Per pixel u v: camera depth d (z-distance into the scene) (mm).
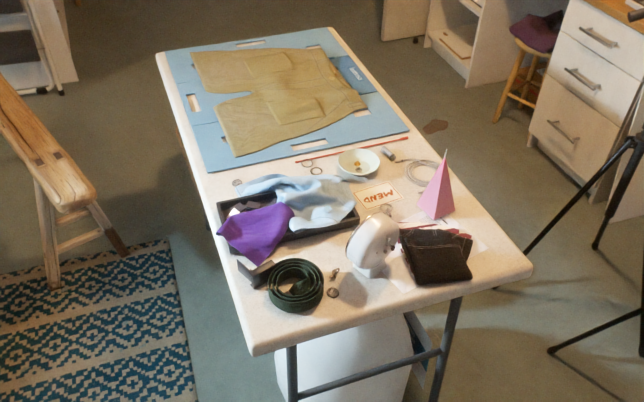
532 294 2159
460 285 1226
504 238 1326
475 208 1399
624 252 2321
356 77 1836
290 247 1299
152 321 2053
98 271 2225
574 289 2180
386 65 3404
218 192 1436
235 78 1816
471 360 1951
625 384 1905
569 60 2434
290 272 1219
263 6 3979
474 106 3085
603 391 1884
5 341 2003
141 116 2994
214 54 1928
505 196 2557
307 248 1297
